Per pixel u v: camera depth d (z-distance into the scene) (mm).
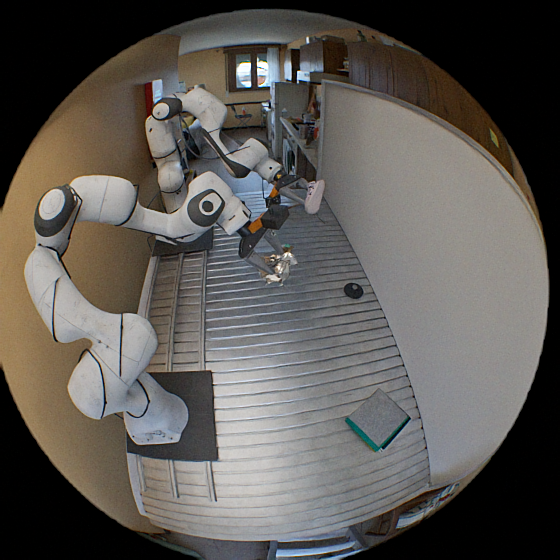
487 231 373
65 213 341
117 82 814
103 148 998
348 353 841
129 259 1469
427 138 493
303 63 2242
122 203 477
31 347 499
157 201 2005
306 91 3153
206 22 843
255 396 752
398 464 562
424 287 666
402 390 735
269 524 467
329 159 1289
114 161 1165
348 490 538
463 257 478
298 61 2660
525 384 169
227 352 853
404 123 568
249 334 899
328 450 629
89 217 449
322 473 589
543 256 131
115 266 1275
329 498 518
